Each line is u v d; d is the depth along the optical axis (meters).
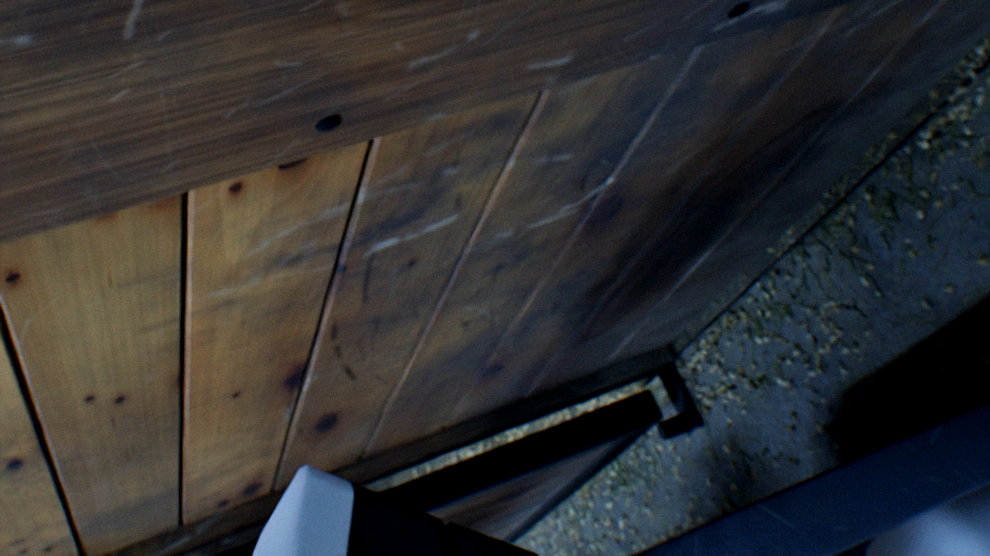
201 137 0.668
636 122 0.972
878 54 1.061
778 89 1.038
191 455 1.330
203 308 0.957
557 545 2.548
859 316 1.421
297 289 1.003
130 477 1.307
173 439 1.245
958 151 1.210
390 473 1.771
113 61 0.571
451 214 0.991
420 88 0.721
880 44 1.040
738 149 1.141
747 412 1.708
